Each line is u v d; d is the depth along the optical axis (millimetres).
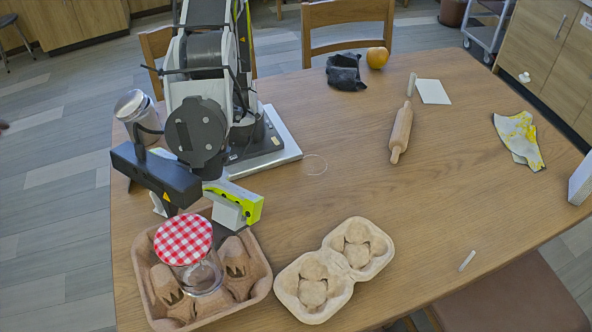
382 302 567
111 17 2604
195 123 338
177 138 344
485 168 769
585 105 1699
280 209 698
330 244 598
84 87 2297
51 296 1268
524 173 759
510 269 884
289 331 537
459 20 2858
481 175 755
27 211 1560
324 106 916
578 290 1257
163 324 496
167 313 551
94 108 2119
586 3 1466
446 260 616
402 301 567
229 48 359
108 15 2581
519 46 2052
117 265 610
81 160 1800
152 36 1101
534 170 763
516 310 801
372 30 2785
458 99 948
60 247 1429
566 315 780
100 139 1912
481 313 806
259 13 3019
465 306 823
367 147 814
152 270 552
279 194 723
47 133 1967
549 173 758
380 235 604
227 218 424
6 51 2730
